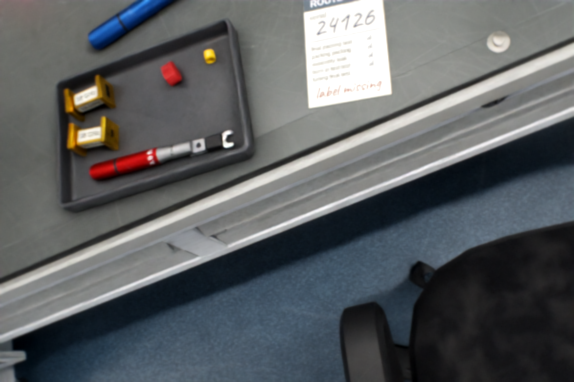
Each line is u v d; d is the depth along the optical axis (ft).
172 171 1.592
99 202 1.691
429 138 1.827
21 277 1.775
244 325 4.380
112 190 1.637
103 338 4.725
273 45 1.683
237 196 1.638
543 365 2.380
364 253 4.240
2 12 2.081
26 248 1.763
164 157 1.639
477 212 4.067
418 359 2.541
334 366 4.092
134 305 4.717
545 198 3.951
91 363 4.699
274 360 4.237
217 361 4.370
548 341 2.396
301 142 1.567
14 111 1.933
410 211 4.217
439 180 4.211
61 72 1.914
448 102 1.501
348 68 1.583
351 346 1.908
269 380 4.209
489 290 2.510
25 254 1.756
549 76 1.519
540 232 2.530
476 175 4.138
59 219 1.757
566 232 2.488
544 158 4.023
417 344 2.560
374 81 1.548
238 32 1.734
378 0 1.610
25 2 2.057
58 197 1.690
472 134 1.938
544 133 4.068
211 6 1.792
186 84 1.727
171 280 4.673
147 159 1.644
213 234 2.101
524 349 2.416
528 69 1.459
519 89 1.539
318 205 2.134
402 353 2.941
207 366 4.385
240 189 1.622
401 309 4.053
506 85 1.489
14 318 2.313
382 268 4.170
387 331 2.137
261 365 4.257
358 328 1.937
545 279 2.454
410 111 1.524
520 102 1.773
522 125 1.998
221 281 4.534
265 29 1.707
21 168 1.858
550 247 2.476
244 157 1.579
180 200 1.629
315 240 4.384
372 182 2.077
